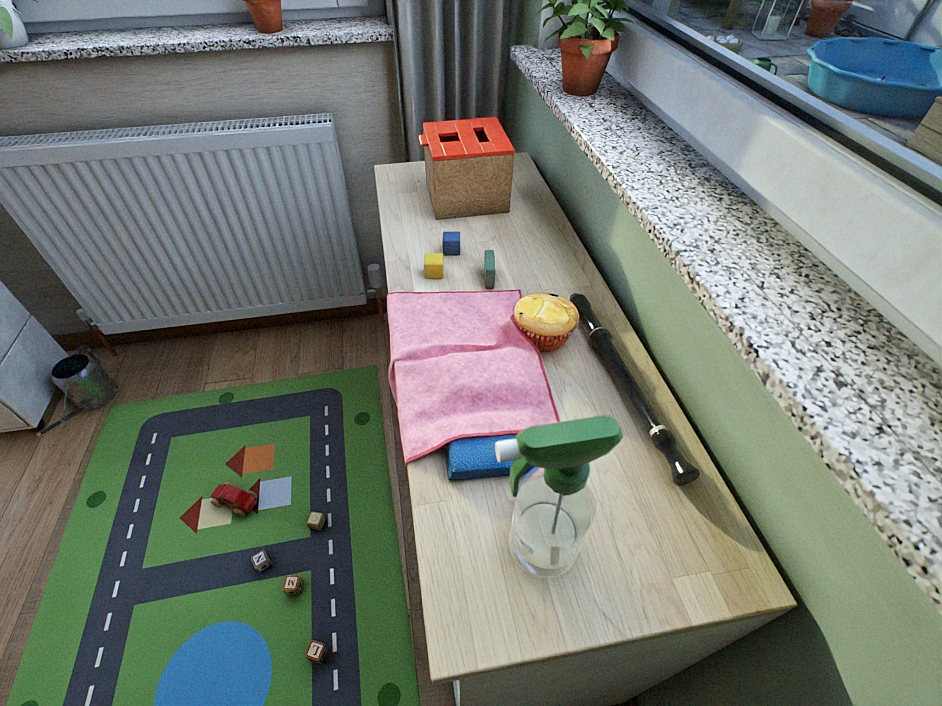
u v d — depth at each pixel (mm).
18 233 1372
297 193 1326
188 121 1238
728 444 567
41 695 1011
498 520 530
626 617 464
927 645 365
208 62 1153
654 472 568
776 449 493
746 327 447
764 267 508
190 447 1418
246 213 1348
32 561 1202
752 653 574
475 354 667
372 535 1238
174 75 1160
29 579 1173
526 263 845
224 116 1244
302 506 1292
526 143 1188
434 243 887
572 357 693
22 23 1056
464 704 578
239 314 1593
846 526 422
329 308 1752
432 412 621
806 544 470
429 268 799
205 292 1509
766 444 506
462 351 696
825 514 443
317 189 1333
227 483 1303
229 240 1394
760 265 510
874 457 354
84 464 1387
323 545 1221
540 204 978
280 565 1188
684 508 538
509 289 797
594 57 784
